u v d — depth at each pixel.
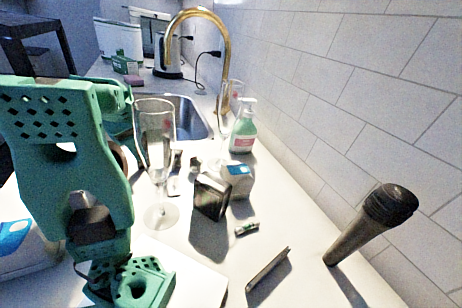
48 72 2.184
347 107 0.353
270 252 0.328
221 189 0.314
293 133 0.492
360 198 0.347
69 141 0.123
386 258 0.316
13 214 0.306
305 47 0.430
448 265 0.248
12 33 0.793
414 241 0.279
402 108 0.277
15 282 0.237
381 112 0.303
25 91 0.102
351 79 0.342
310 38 0.415
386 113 0.296
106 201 0.159
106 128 0.305
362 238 0.261
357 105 0.336
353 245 0.275
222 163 0.448
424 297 0.274
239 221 0.369
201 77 1.225
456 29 0.223
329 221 0.408
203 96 0.930
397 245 0.299
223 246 0.322
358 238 0.265
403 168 0.283
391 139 0.294
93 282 0.176
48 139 0.118
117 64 0.972
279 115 0.538
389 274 0.314
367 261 0.345
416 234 0.276
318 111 0.414
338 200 0.389
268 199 0.431
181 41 1.715
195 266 0.273
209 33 1.013
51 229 0.155
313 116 0.428
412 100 0.266
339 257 0.300
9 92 0.100
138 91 0.837
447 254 0.248
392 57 0.283
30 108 0.110
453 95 0.230
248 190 0.403
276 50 0.524
